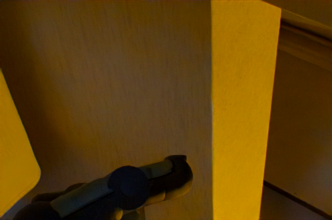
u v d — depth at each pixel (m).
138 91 0.717
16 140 0.855
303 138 1.481
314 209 1.355
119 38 0.666
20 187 0.913
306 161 1.433
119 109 0.779
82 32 0.708
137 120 0.768
